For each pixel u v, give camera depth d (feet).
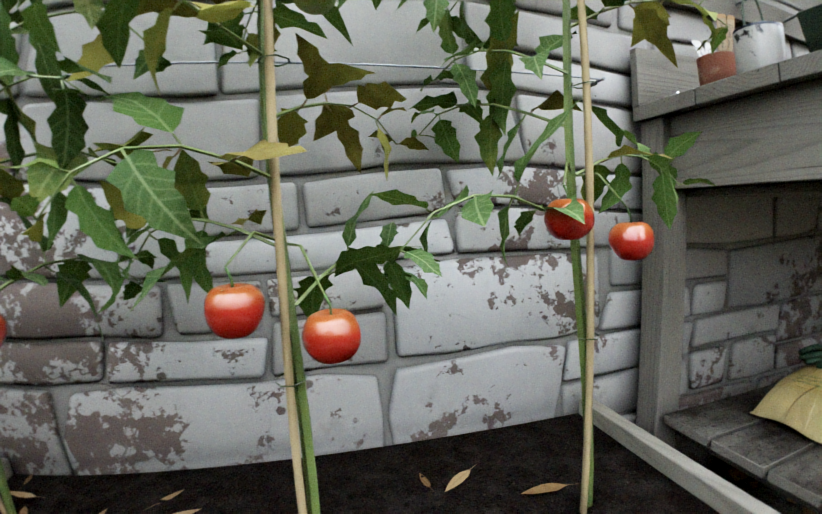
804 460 1.875
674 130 2.467
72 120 1.251
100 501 1.856
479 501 1.924
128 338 2.177
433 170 2.461
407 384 2.520
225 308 1.137
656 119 2.532
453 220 2.555
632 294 2.848
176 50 2.102
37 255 2.009
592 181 1.668
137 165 1.110
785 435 2.159
